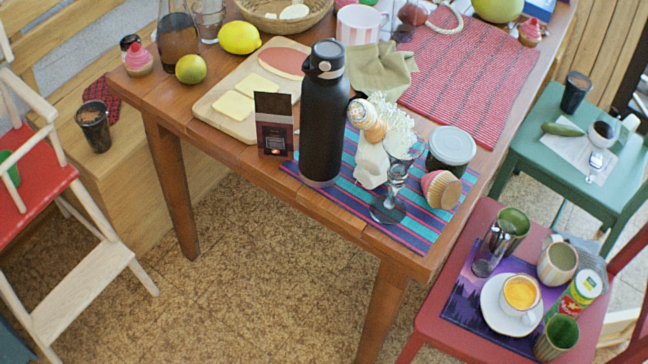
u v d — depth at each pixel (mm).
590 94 2163
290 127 896
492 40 1253
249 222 1769
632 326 1410
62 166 1156
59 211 1737
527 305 1028
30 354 1282
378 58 1165
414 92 1095
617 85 2037
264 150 944
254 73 1076
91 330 1457
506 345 1038
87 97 1449
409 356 1173
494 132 1032
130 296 1552
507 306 1029
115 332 1464
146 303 1542
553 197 1912
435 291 1126
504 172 1502
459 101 1088
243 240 1721
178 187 1380
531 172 1449
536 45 1245
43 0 1224
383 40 1189
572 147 1448
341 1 1240
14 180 1083
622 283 1657
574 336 961
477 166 973
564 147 1445
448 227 879
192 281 1608
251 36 1106
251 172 959
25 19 1199
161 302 1550
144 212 1553
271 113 880
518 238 1111
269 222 1775
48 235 1666
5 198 1081
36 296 1504
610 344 1479
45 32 1290
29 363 1342
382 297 1059
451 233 871
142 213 1546
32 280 1541
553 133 1450
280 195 949
